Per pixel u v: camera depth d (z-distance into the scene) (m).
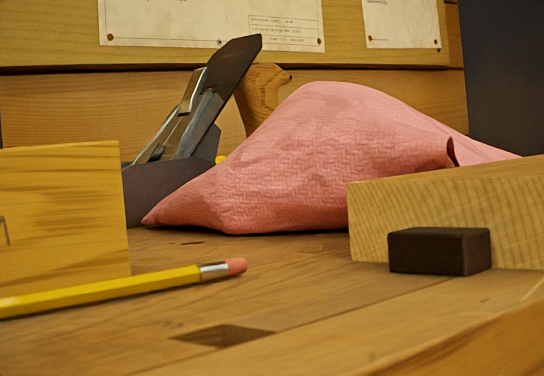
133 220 0.606
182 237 0.523
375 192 0.362
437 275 0.317
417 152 0.416
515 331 0.251
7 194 0.326
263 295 0.309
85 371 0.217
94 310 0.302
